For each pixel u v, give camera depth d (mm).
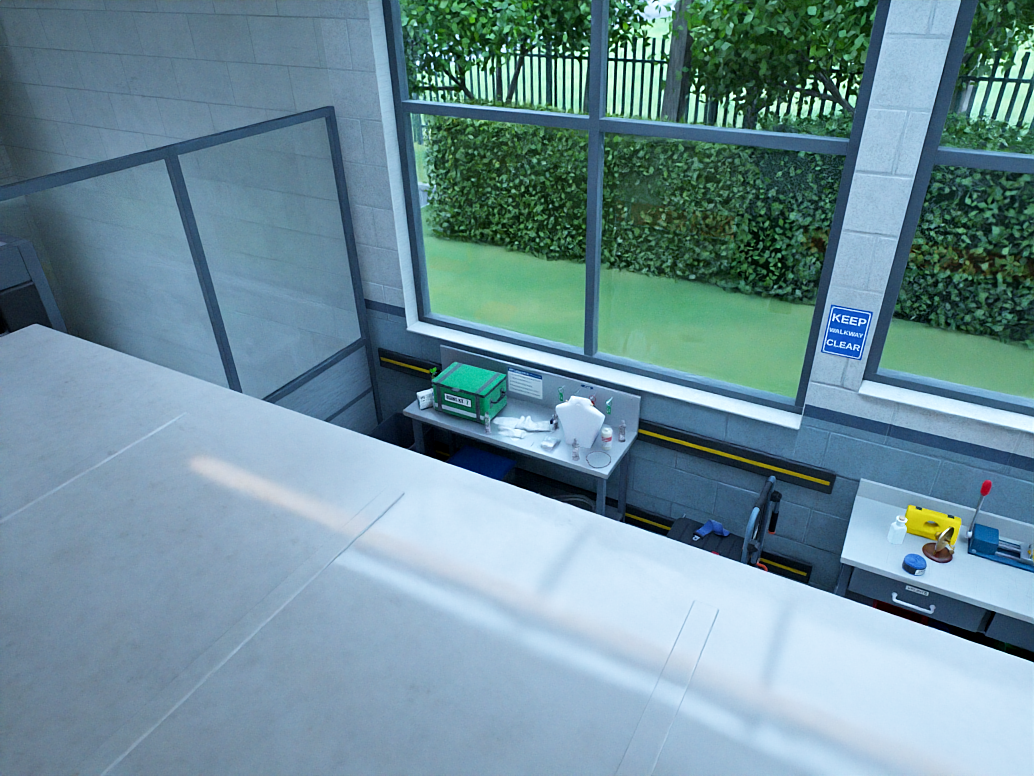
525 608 1101
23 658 1035
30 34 4494
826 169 6579
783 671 999
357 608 1105
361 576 1162
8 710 964
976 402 2893
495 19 8227
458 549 1211
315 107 3678
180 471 1406
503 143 8094
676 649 1025
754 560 3065
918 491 3089
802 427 3212
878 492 3157
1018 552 2862
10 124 5069
